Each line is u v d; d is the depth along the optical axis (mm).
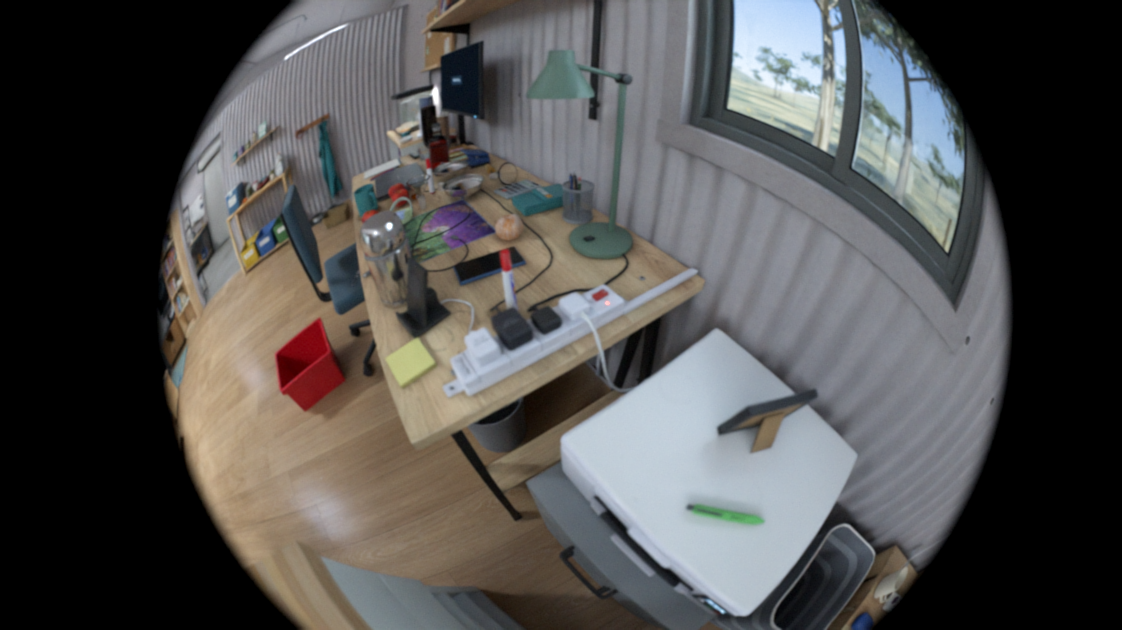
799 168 464
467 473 1068
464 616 391
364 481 954
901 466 358
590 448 429
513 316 521
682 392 498
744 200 586
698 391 499
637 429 452
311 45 1135
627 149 770
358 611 117
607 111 750
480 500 996
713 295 768
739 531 327
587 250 747
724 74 504
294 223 718
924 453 287
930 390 296
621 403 483
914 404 334
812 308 547
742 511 349
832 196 405
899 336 365
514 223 768
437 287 670
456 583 732
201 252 2133
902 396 375
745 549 304
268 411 1029
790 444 418
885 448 419
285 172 1862
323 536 685
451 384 497
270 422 988
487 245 786
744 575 273
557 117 917
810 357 579
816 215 449
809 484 361
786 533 309
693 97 569
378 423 1162
